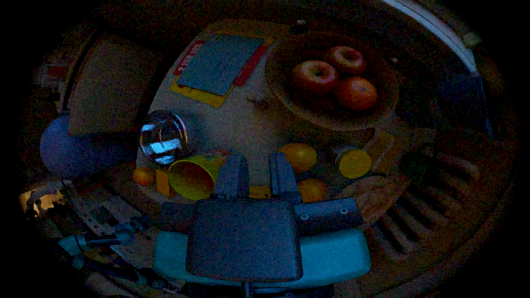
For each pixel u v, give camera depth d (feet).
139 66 1.146
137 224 1.334
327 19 0.625
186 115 1.020
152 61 1.272
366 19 0.407
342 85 0.675
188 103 0.998
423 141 0.889
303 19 0.533
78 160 1.032
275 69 0.728
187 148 0.913
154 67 1.386
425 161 0.676
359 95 0.640
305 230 0.175
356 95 0.646
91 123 0.929
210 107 0.993
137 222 1.384
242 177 0.338
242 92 0.954
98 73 0.661
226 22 0.800
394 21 0.283
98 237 0.600
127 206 4.333
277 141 1.008
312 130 0.973
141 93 1.498
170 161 0.930
